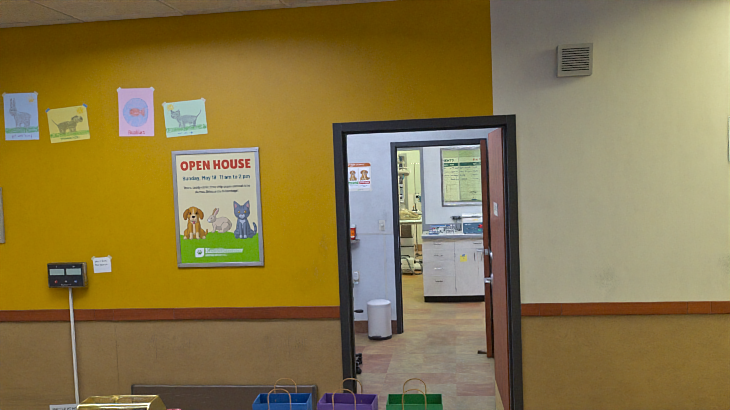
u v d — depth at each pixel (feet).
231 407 13.441
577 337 12.603
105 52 13.426
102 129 13.526
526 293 12.672
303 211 13.113
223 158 13.230
